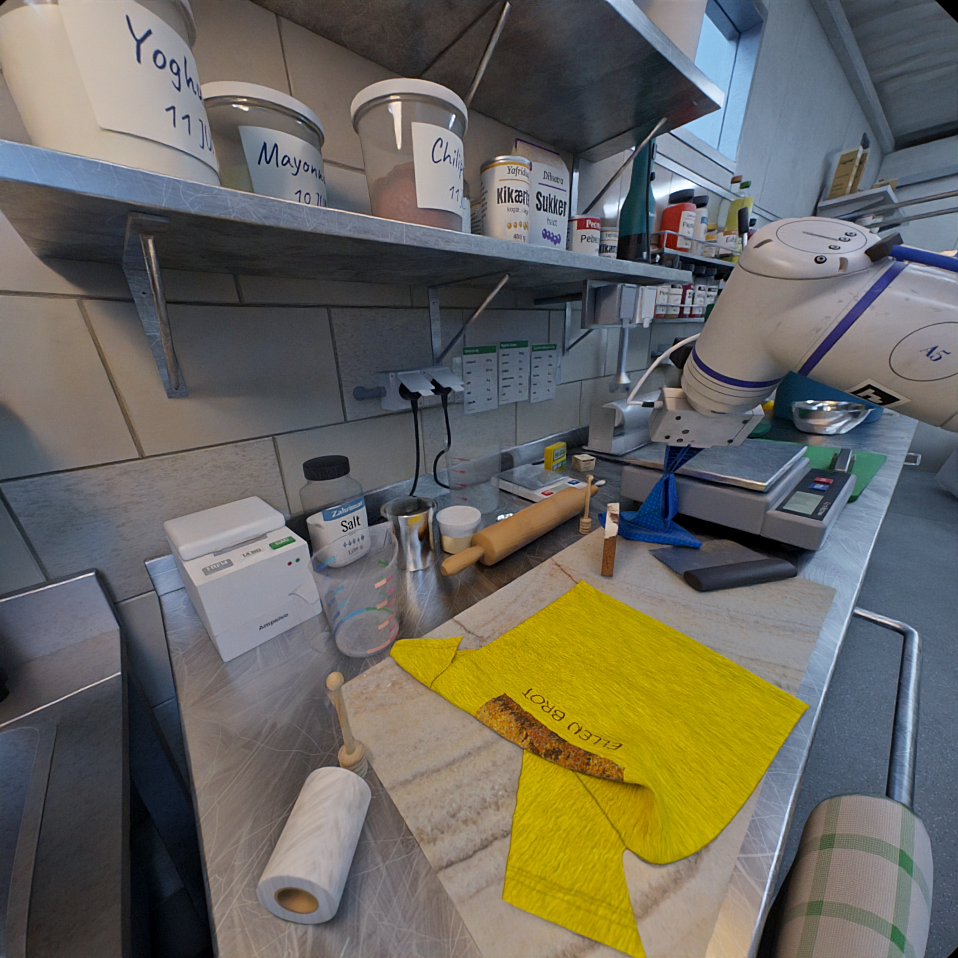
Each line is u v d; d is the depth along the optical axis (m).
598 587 0.541
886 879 0.262
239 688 0.408
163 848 0.692
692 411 0.492
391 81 0.402
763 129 1.570
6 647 0.475
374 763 0.328
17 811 0.428
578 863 0.261
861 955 0.233
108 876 0.290
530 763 0.320
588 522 0.680
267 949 0.237
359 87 0.597
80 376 0.476
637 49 0.606
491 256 0.499
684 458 0.586
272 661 0.441
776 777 0.311
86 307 0.467
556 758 0.314
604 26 0.558
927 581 1.939
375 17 0.524
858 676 1.439
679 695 0.374
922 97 2.473
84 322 0.468
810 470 0.766
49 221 0.318
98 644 0.510
